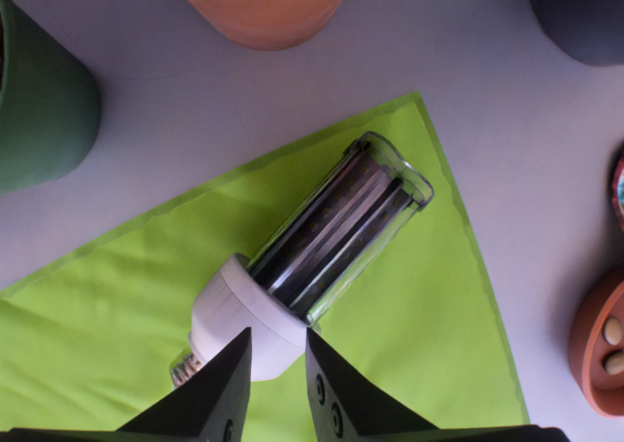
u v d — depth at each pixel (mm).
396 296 181
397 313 183
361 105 170
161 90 162
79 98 135
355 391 82
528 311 190
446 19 167
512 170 179
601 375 194
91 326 172
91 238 167
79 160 158
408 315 183
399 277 180
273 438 187
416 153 173
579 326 185
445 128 174
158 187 167
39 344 171
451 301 184
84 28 154
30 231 164
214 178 168
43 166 127
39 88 102
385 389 188
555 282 189
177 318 175
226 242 172
